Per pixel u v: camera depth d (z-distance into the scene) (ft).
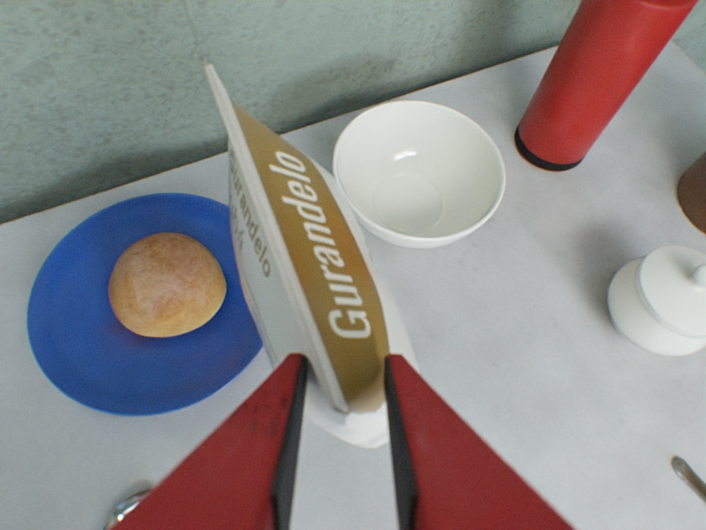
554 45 2.208
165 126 1.617
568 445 1.357
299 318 0.396
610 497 1.307
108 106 1.462
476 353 1.453
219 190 1.635
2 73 1.250
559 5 1.995
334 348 0.441
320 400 0.463
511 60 2.158
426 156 1.662
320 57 1.667
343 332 0.463
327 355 0.429
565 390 1.424
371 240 1.593
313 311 0.447
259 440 0.315
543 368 1.448
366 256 0.602
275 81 1.666
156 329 1.305
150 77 1.445
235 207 0.565
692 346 1.342
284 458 0.303
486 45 1.999
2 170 1.482
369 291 0.538
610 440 1.371
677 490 1.326
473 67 2.080
